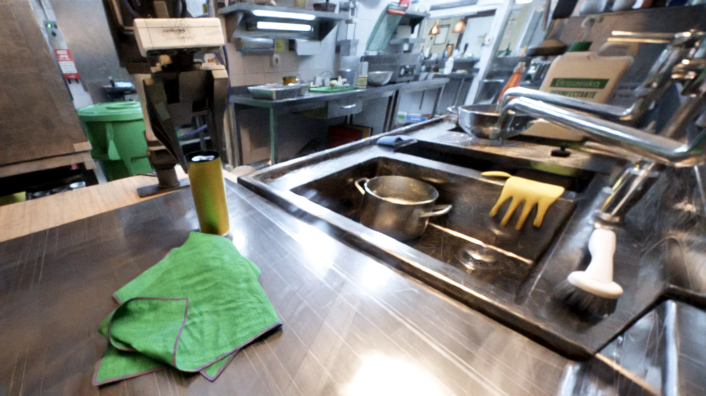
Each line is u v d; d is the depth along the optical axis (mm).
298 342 277
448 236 722
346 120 3024
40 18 2790
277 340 279
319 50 2347
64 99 846
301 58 2364
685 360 153
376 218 695
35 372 257
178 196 590
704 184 349
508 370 247
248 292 318
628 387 170
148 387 242
